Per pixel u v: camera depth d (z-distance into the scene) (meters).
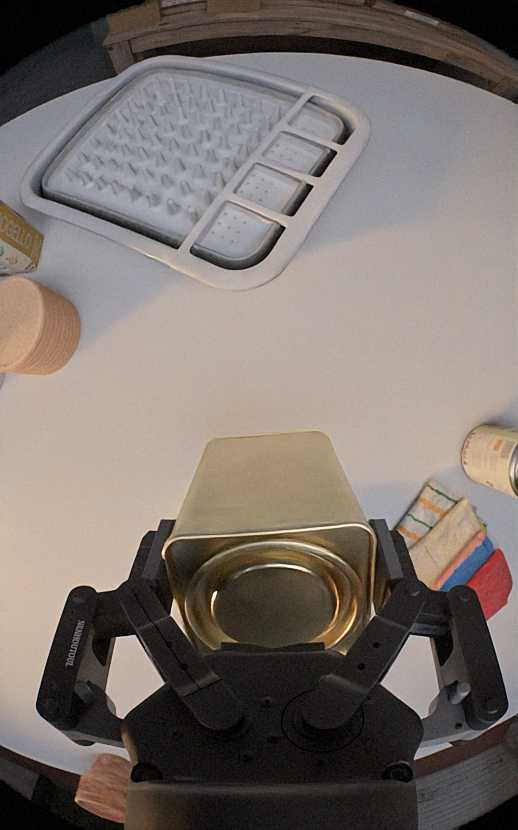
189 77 0.355
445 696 0.088
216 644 0.153
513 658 0.505
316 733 0.075
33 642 0.450
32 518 0.437
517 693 0.518
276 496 0.164
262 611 0.147
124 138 0.365
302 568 0.142
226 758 0.071
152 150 0.373
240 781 0.064
